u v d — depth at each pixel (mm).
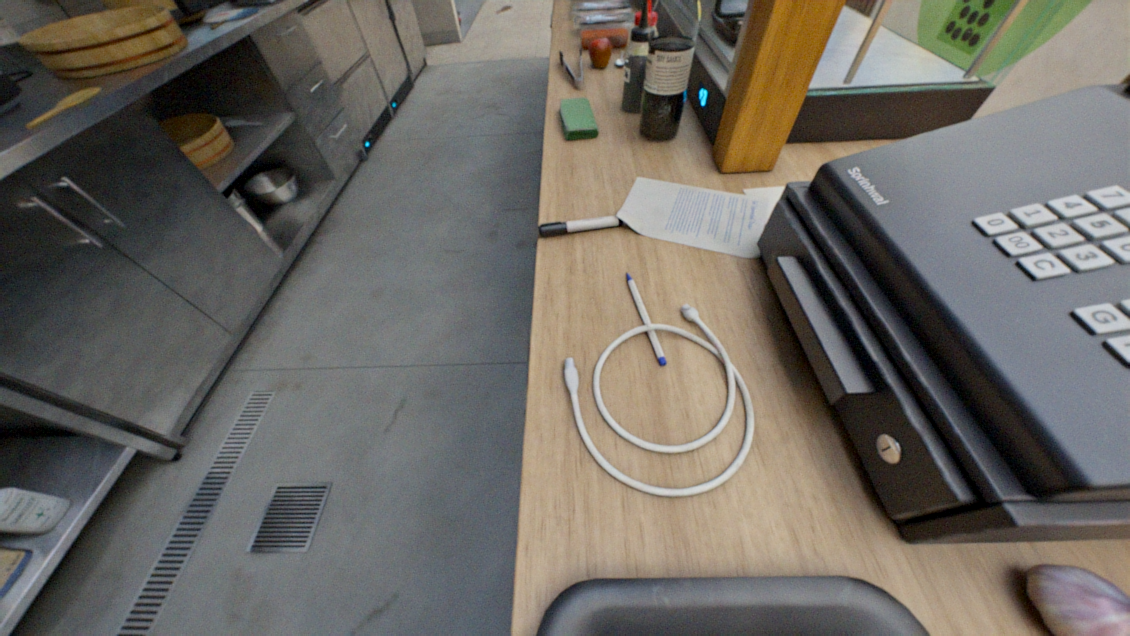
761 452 335
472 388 1412
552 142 715
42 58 1173
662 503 313
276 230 1905
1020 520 208
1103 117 307
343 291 1775
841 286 341
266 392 1445
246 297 1571
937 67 635
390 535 1114
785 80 502
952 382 259
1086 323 228
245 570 1075
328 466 1254
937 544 284
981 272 271
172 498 1213
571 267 497
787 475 321
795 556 285
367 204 2226
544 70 3463
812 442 338
